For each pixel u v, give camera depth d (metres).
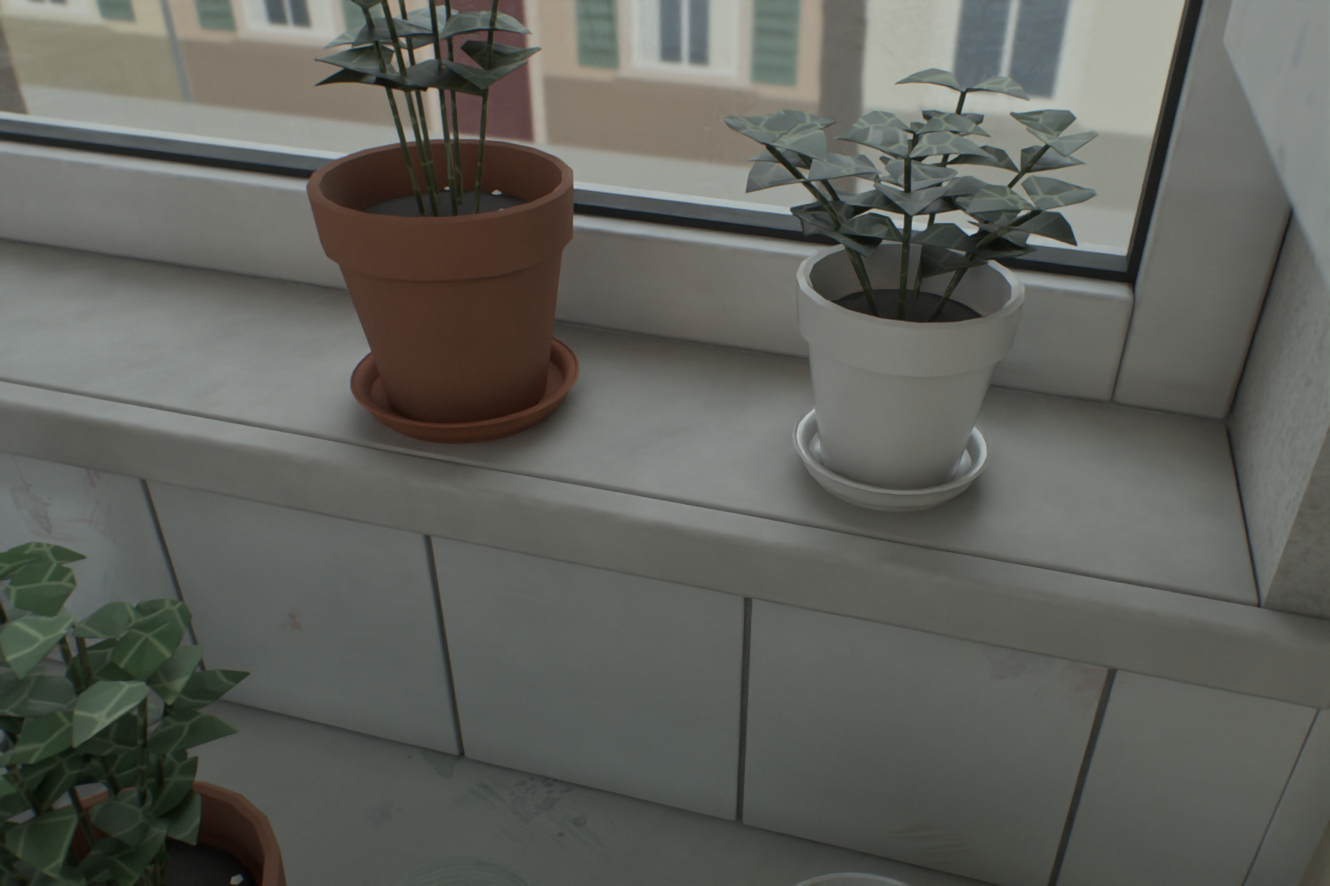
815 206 0.422
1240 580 0.425
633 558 0.457
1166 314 0.507
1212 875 0.483
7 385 0.522
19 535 0.576
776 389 0.542
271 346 0.563
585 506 0.453
